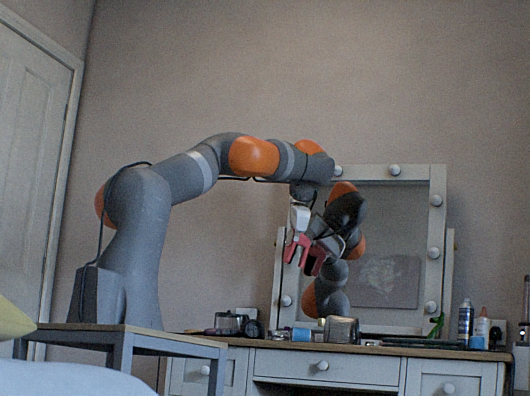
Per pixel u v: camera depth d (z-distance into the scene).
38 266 3.282
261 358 2.444
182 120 3.218
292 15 3.074
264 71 3.091
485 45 2.725
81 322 1.900
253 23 3.144
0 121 2.979
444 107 2.765
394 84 2.857
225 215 3.076
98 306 1.875
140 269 1.949
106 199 1.973
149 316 1.937
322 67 2.988
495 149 2.668
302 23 3.050
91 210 3.345
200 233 3.110
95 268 1.894
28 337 1.958
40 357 3.301
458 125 2.736
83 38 3.459
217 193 3.103
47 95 3.264
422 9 2.845
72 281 3.335
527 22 2.664
